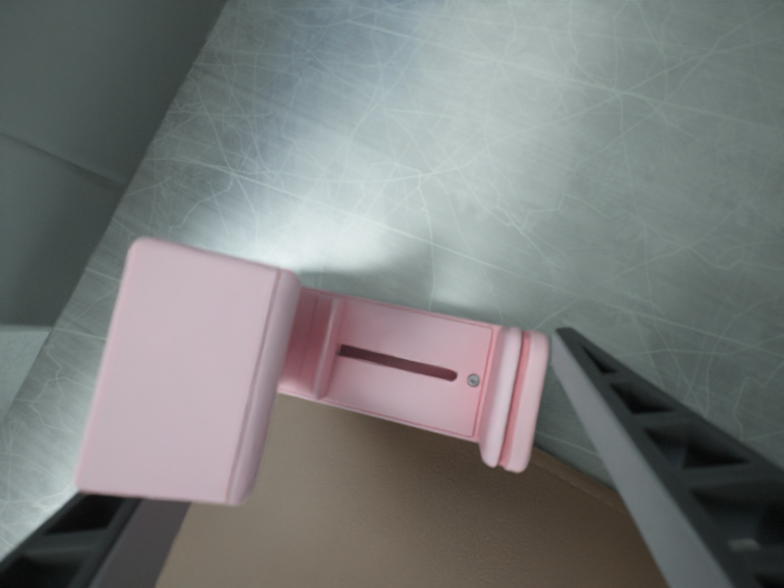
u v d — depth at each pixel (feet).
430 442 0.475
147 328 0.201
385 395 0.454
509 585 0.449
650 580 0.430
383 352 0.458
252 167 0.558
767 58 0.475
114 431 0.197
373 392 0.456
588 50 0.506
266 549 0.492
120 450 0.198
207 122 0.575
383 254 0.520
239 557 0.496
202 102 0.579
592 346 0.322
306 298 0.477
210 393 0.208
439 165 0.520
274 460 0.500
